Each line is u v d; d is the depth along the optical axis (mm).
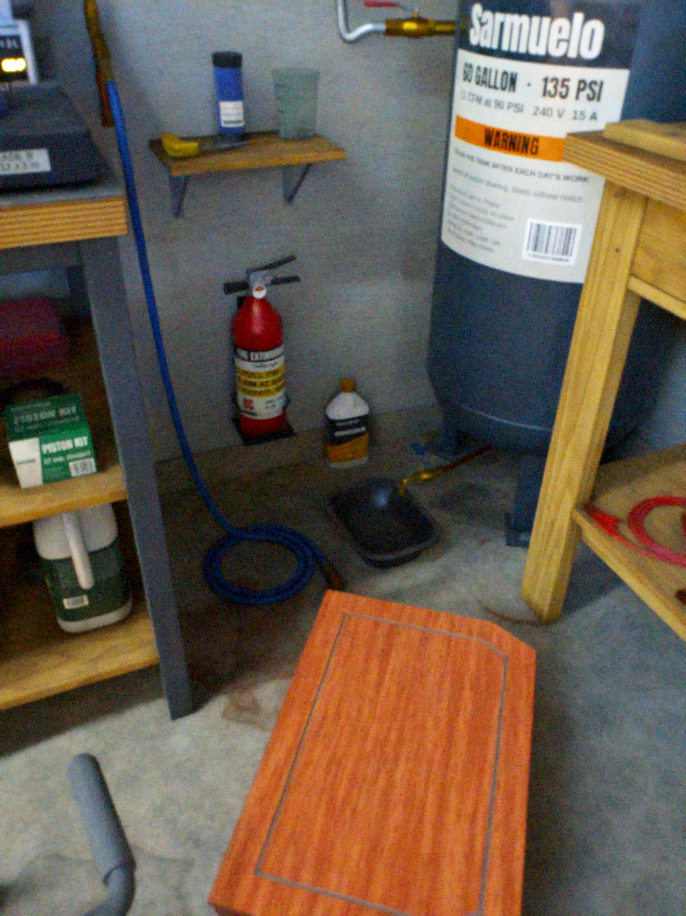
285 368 1772
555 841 1137
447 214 1452
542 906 1061
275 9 1355
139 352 1608
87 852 1114
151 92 1349
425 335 1879
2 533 1451
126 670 1204
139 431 968
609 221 1083
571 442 1277
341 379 1852
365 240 1673
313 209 1587
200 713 1313
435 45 1501
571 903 1065
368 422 1868
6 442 1105
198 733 1281
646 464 1428
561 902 1066
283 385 1675
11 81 1059
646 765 1243
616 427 1530
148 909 1051
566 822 1162
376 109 1524
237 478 1872
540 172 1247
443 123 1596
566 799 1193
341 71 1457
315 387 1835
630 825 1159
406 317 1828
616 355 1152
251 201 1526
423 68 1516
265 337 1571
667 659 1425
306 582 1565
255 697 1342
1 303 1344
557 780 1219
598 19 1104
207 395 1729
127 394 934
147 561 1088
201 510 1768
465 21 1265
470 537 1703
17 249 799
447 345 1558
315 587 1567
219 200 1500
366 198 1620
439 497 1821
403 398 1962
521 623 1494
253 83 1407
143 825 1149
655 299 1035
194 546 1665
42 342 1254
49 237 772
